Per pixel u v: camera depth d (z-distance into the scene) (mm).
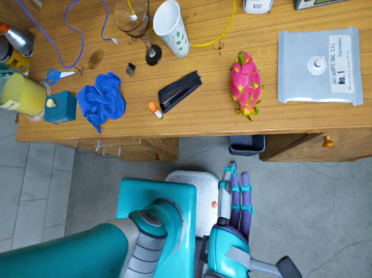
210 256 204
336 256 1009
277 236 1100
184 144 1366
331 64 388
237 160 1244
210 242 209
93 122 494
